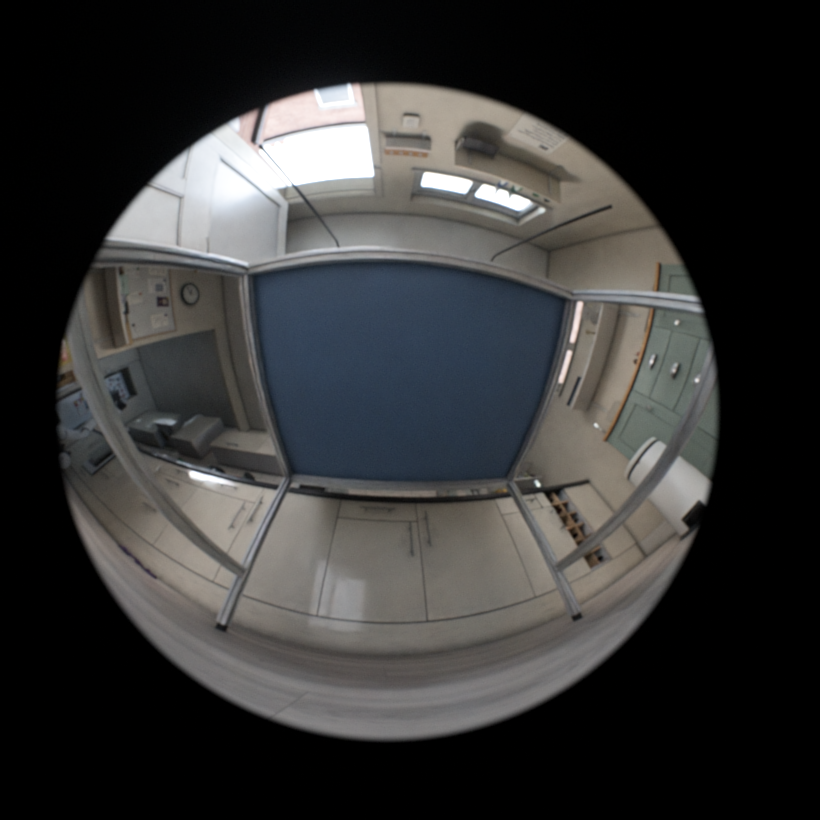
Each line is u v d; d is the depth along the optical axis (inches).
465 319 20.22
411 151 23.01
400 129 16.26
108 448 35.58
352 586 27.48
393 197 45.96
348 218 58.57
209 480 44.05
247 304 17.86
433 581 28.73
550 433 72.75
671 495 9.78
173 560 21.07
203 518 32.92
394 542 36.72
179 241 16.30
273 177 31.49
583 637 4.20
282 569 28.16
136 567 10.89
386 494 75.71
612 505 35.77
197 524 30.91
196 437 76.13
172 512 9.02
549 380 22.81
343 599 25.01
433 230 61.01
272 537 34.03
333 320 20.54
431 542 36.71
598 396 47.26
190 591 17.56
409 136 18.24
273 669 4.83
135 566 10.94
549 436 73.26
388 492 76.78
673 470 10.63
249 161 19.99
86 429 30.61
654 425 20.50
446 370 23.31
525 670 3.73
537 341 20.79
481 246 62.85
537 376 23.15
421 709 2.42
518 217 45.84
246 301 17.67
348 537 37.11
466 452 29.63
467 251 64.69
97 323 16.70
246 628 16.04
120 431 5.55
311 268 17.52
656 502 12.40
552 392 22.94
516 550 32.62
